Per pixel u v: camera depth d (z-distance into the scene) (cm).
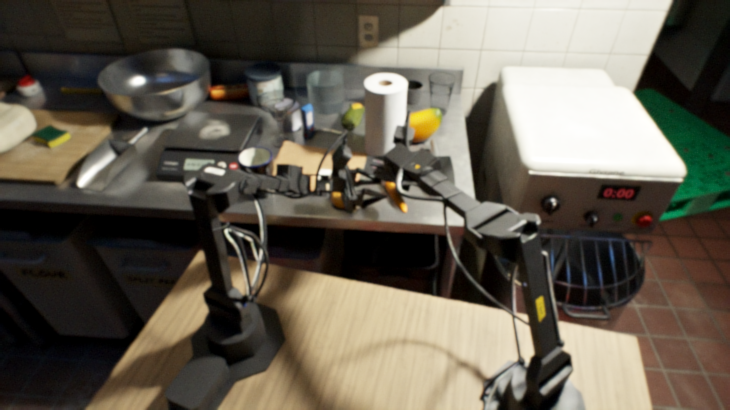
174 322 110.1
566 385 89.5
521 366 92.5
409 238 206.7
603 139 124.3
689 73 335.1
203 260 124.9
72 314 174.8
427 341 106.0
